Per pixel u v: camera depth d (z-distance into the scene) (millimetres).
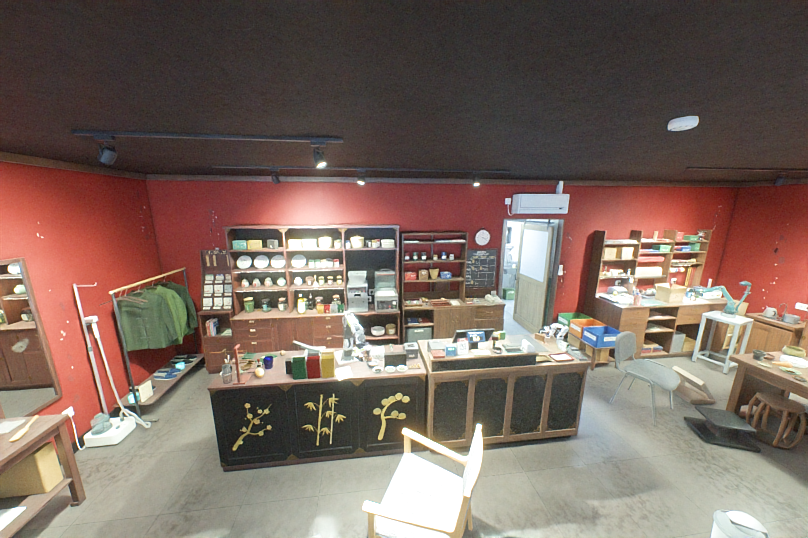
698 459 2591
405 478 1949
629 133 1605
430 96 1079
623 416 3126
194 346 4086
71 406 2626
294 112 1260
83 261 2768
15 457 1797
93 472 2457
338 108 1209
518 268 5571
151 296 3055
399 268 4219
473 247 4293
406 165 2806
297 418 2430
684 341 4525
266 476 2422
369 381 2438
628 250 4431
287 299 4100
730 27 667
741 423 2757
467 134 1631
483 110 1232
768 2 586
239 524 2054
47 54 787
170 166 2891
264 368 2551
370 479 2396
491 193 4155
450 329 4149
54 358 2493
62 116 1319
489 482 2371
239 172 3367
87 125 1462
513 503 2202
